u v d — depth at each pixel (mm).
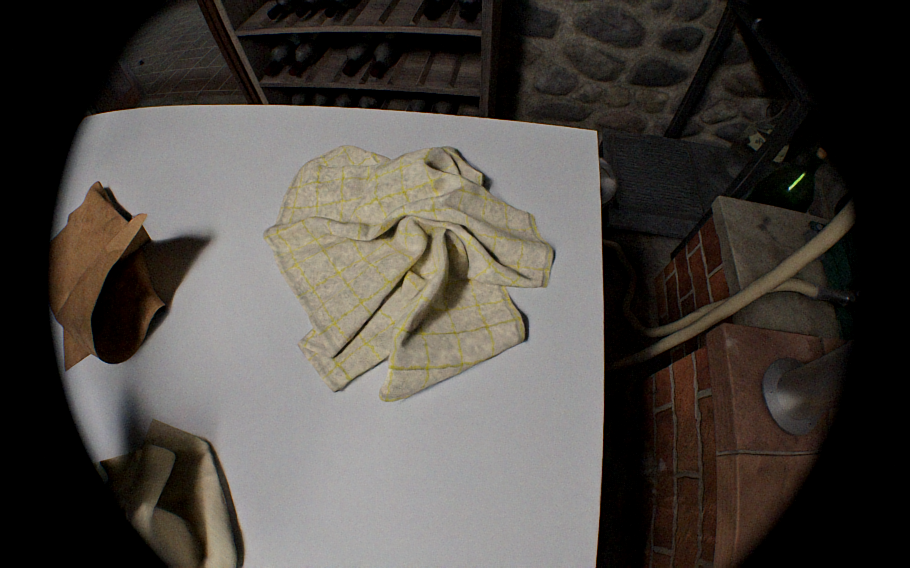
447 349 285
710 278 857
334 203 387
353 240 362
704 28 1079
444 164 369
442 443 274
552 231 368
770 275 460
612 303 1159
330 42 1354
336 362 298
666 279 1106
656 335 887
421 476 262
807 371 367
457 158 385
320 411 288
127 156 463
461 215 328
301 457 270
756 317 677
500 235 332
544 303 329
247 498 255
